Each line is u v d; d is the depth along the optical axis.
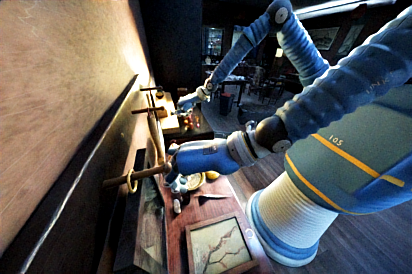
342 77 0.182
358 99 0.182
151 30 1.225
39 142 0.098
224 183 0.618
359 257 1.028
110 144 0.173
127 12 0.523
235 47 0.592
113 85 0.258
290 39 0.539
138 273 0.126
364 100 0.181
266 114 2.586
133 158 0.307
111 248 0.165
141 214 0.145
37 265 0.070
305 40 0.544
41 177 0.095
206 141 0.338
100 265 0.141
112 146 0.177
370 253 1.054
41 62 0.110
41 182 0.095
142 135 0.438
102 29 0.248
